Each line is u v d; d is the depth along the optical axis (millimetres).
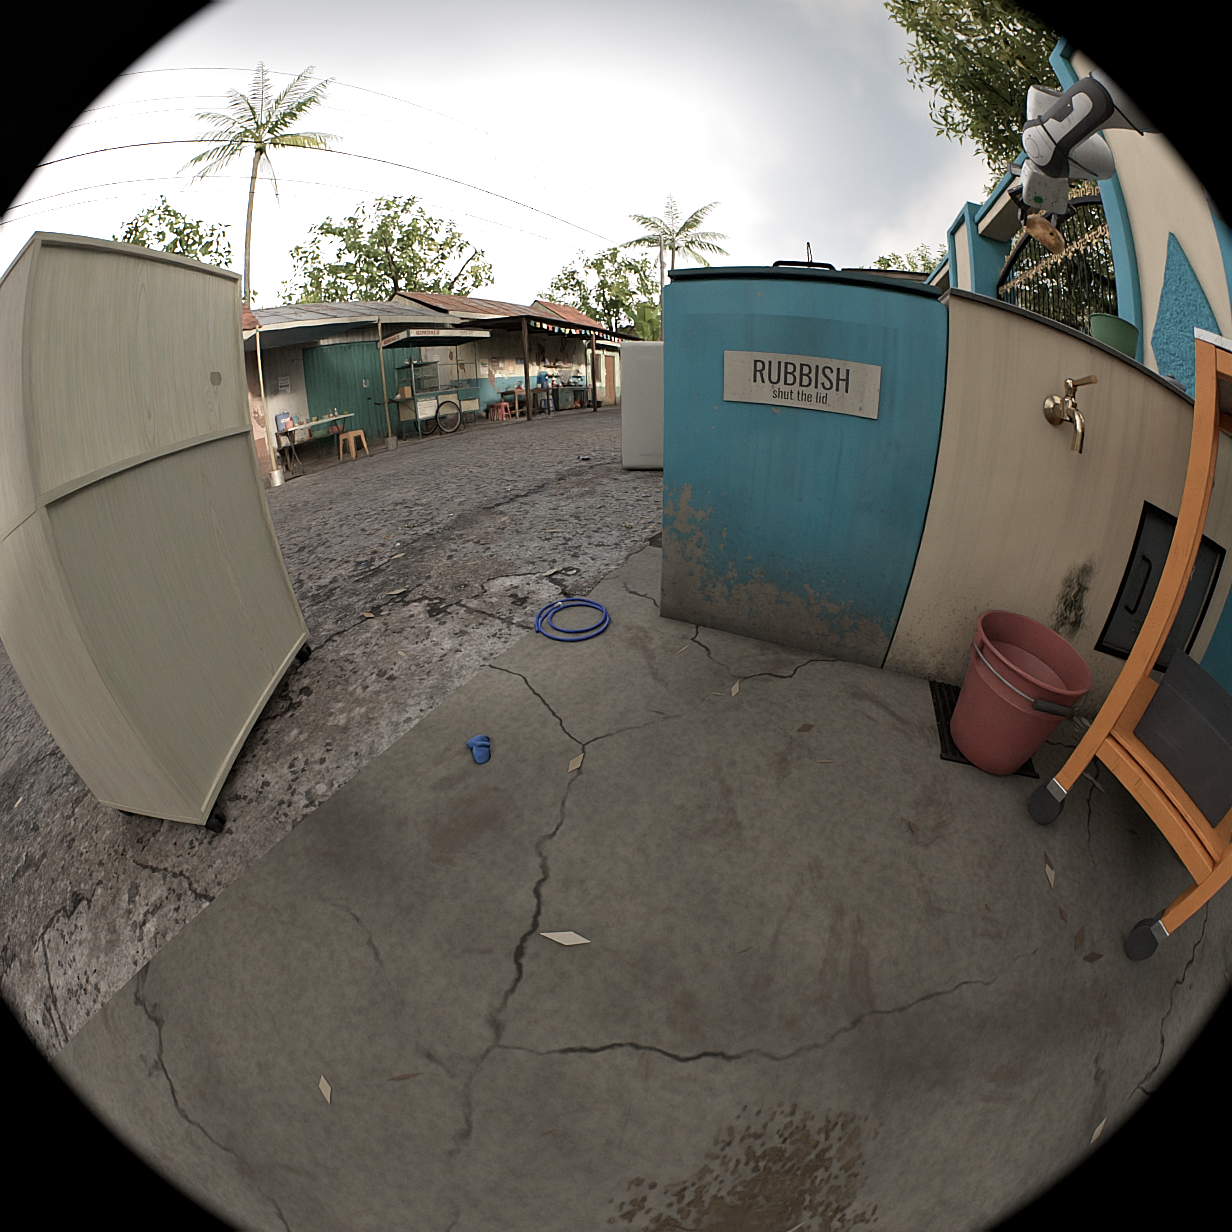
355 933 358
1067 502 454
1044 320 333
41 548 150
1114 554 413
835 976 312
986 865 373
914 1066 175
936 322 468
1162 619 200
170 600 419
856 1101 164
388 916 391
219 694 525
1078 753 335
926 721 656
